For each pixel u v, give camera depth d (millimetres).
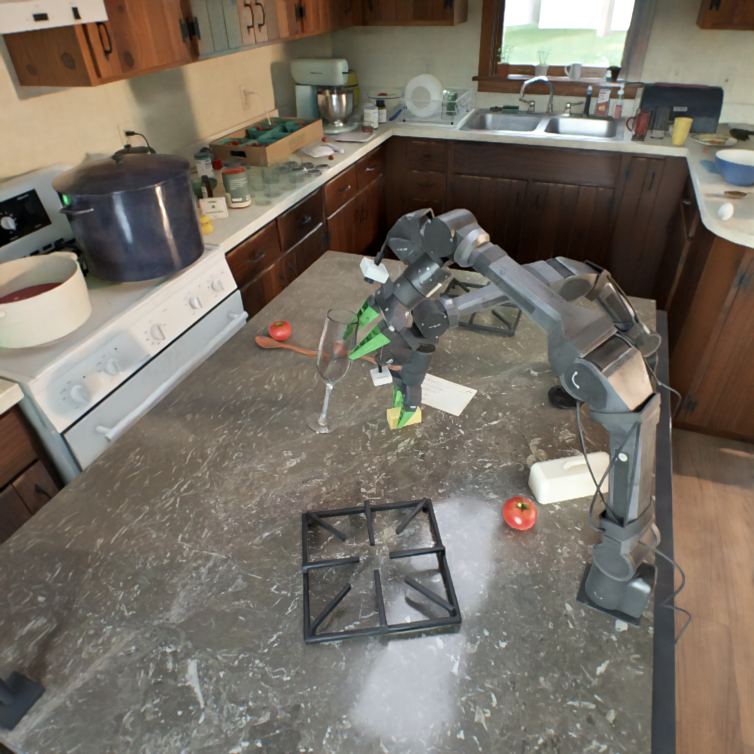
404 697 728
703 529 1886
